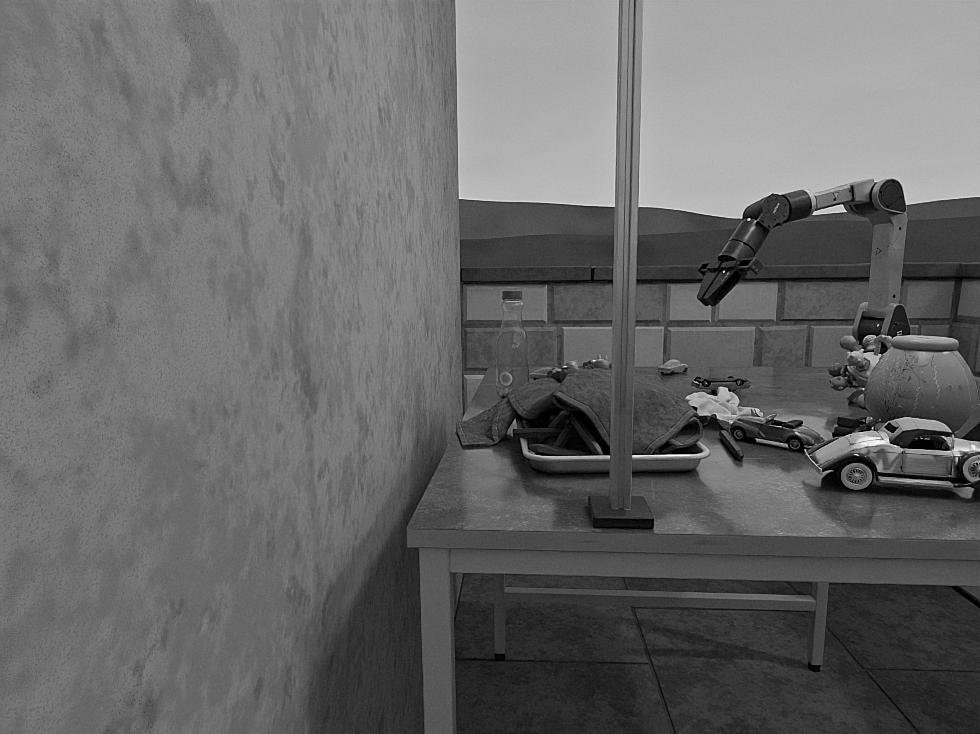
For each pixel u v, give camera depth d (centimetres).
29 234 28.0
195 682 42.1
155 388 37.6
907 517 61.5
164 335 38.6
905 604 204.6
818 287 215.0
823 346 217.9
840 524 60.0
